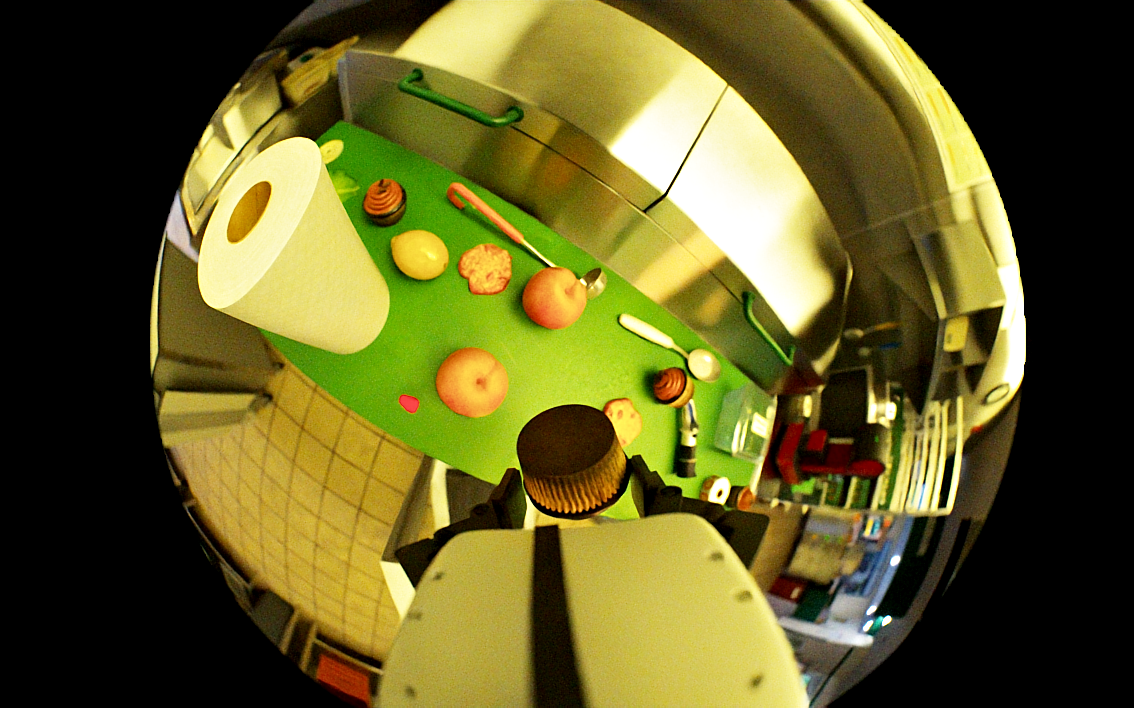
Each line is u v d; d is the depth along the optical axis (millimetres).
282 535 451
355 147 257
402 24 121
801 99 279
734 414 533
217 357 242
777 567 2223
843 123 256
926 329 372
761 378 572
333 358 237
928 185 167
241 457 424
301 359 212
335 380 235
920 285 311
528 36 198
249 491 396
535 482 122
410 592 207
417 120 258
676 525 75
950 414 526
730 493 488
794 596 1726
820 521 2194
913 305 455
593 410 153
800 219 388
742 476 528
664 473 426
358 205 265
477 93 211
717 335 500
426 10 125
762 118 381
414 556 72
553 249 396
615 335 421
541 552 66
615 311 428
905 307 491
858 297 627
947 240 184
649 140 267
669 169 279
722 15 188
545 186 336
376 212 248
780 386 563
